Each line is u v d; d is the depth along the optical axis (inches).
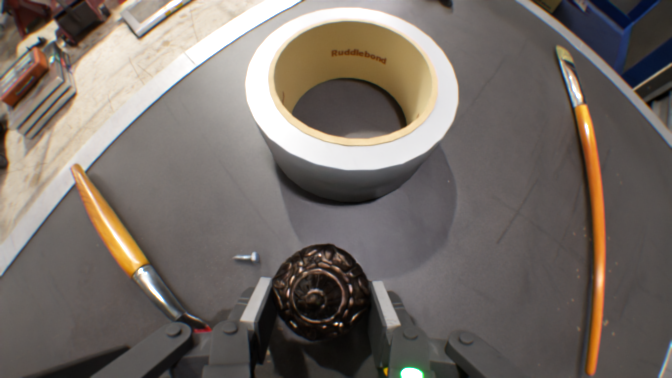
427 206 5.72
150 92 6.68
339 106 6.49
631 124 6.78
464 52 7.28
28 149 33.38
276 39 4.70
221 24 40.99
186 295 5.03
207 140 6.20
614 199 5.78
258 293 3.89
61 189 5.68
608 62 14.97
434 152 6.13
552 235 5.47
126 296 4.92
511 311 4.93
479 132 6.34
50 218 5.44
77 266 5.06
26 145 33.69
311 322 3.44
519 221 5.60
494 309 4.97
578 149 6.29
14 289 4.66
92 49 41.36
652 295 4.76
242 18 7.62
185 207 5.66
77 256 5.14
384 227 5.57
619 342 4.42
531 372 4.41
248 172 5.93
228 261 5.30
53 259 5.06
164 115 6.46
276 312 4.57
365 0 8.00
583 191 5.86
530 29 8.03
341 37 5.34
